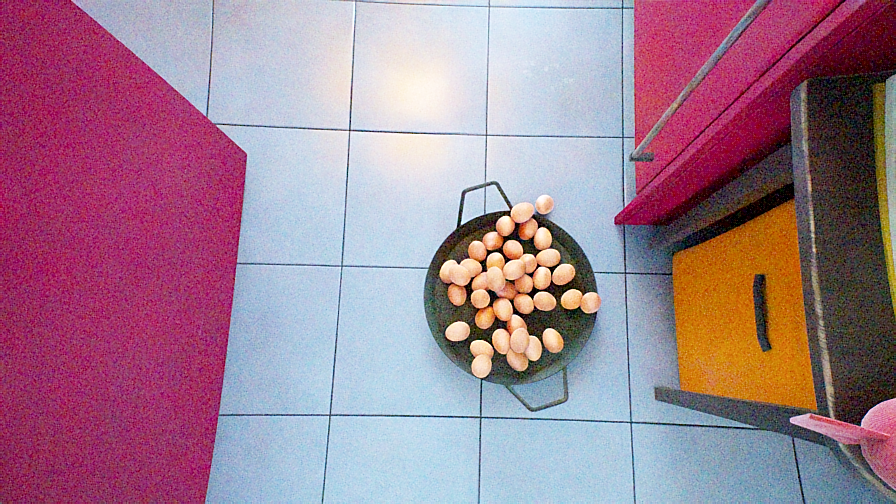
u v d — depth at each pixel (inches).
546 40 50.51
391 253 46.82
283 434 44.09
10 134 26.23
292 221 47.24
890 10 20.03
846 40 21.25
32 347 27.11
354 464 43.72
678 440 44.29
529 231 45.45
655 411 44.67
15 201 26.21
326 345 45.36
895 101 21.52
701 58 30.72
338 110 49.10
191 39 50.06
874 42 21.59
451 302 46.01
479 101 49.40
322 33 50.38
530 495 43.42
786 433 26.86
